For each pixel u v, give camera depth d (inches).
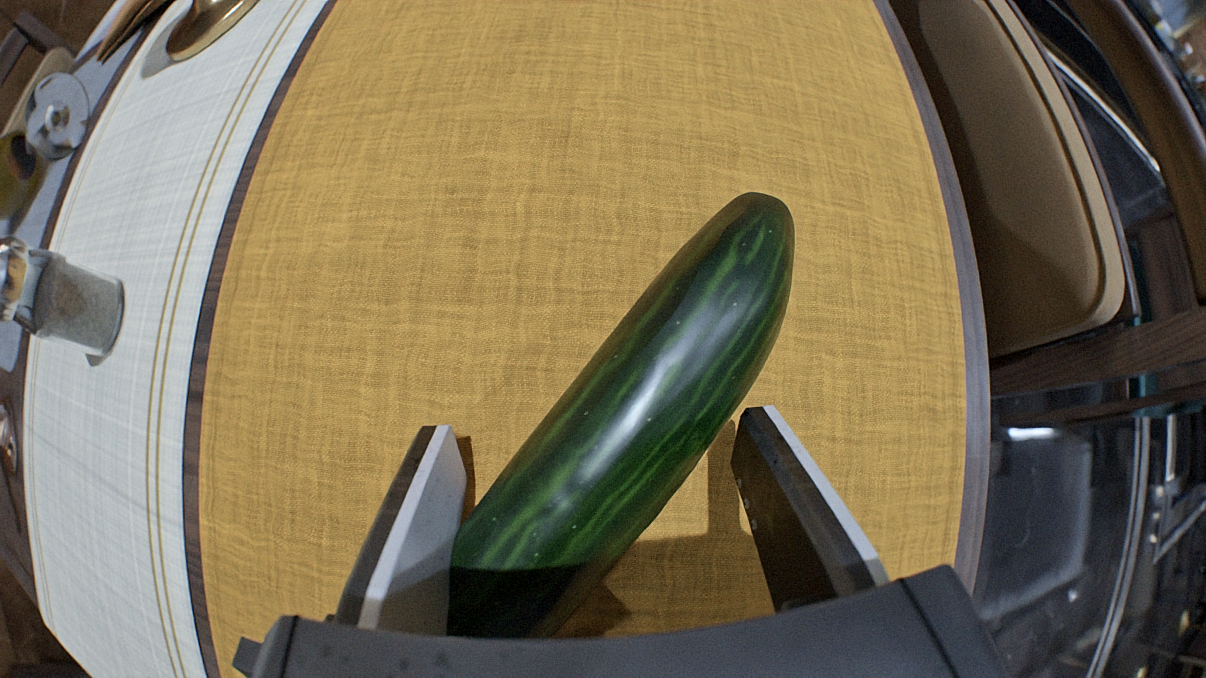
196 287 5.26
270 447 4.93
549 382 5.23
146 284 5.25
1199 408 17.86
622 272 5.50
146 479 4.65
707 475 5.09
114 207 5.53
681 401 3.71
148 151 5.78
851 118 6.16
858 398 5.32
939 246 5.80
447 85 5.98
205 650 4.23
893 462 5.17
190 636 4.20
